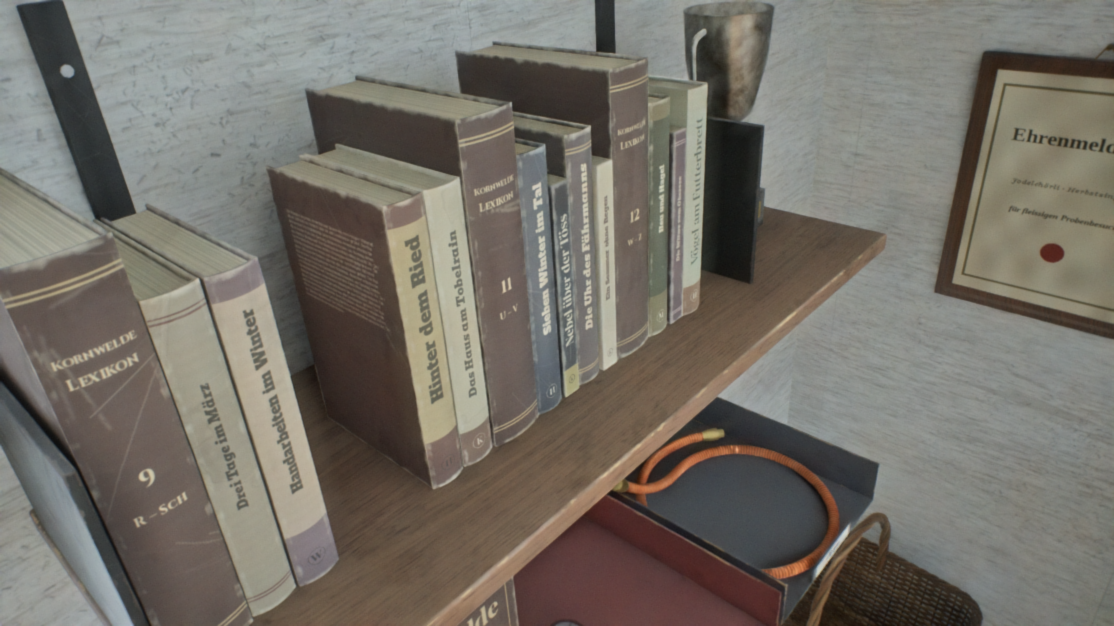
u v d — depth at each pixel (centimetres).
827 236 84.5
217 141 56.8
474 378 52.3
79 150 49.4
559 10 79.2
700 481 102.9
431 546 48.4
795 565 88.0
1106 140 106.6
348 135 53.5
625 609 85.7
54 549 50.6
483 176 47.3
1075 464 127.7
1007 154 115.7
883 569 153.0
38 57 46.5
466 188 46.9
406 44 66.6
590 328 61.0
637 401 60.3
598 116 56.3
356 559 47.8
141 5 50.5
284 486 42.9
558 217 54.1
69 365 32.6
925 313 135.1
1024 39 109.2
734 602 84.7
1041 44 108.0
